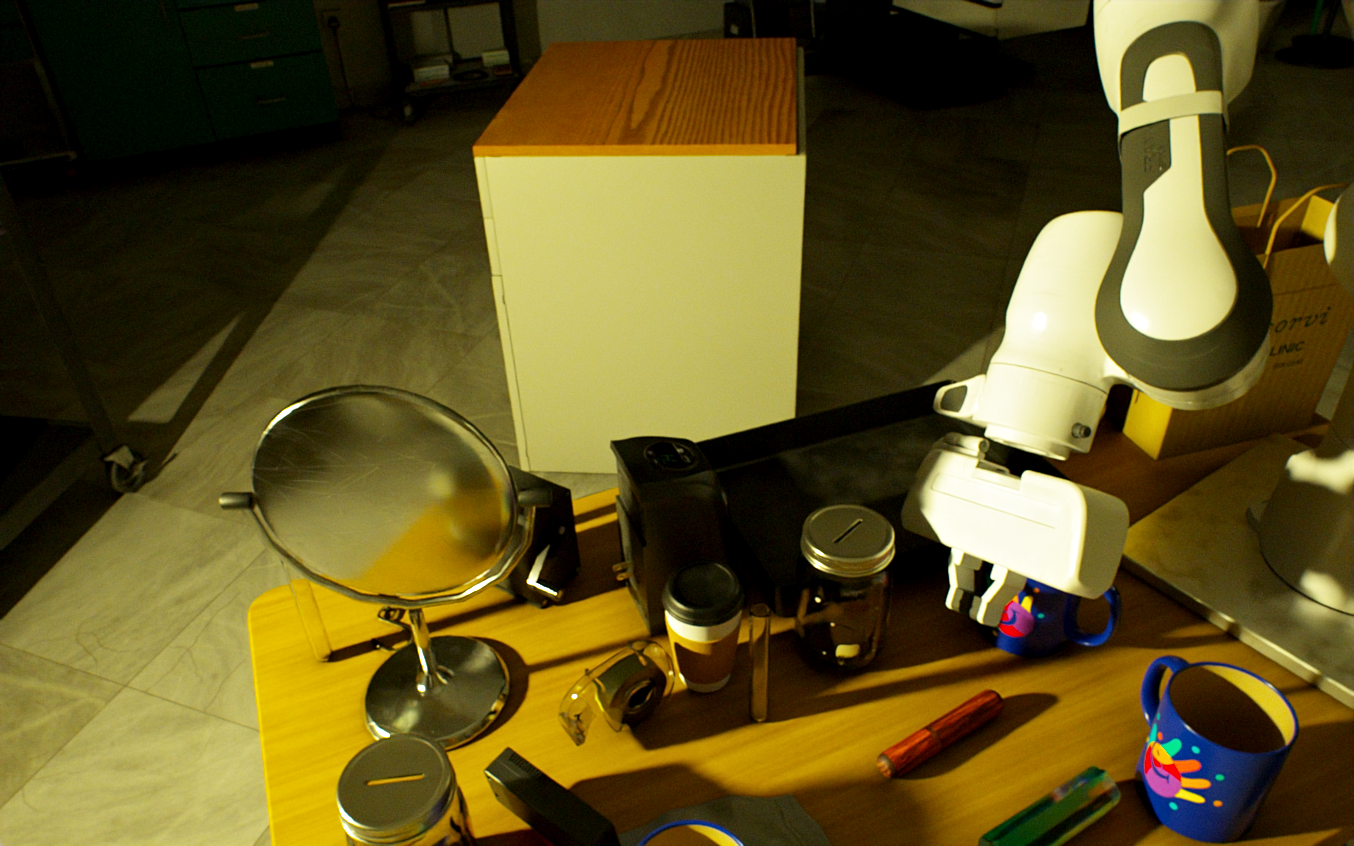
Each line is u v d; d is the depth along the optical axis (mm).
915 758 761
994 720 806
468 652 873
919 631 887
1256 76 4538
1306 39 4782
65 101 3851
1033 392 735
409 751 645
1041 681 836
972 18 3885
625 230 1962
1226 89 668
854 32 4759
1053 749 781
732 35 4907
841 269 3137
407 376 2727
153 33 3847
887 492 1041
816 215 3487
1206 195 632
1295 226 1065
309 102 4198
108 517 2280
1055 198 3514
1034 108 4314
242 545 2177
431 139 4347
